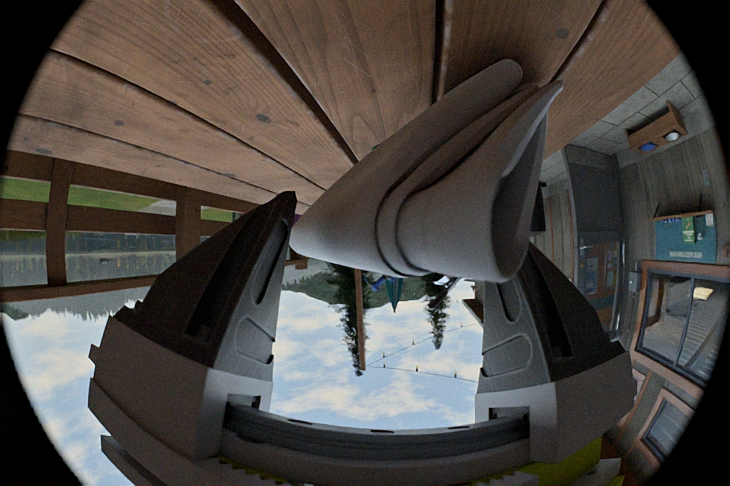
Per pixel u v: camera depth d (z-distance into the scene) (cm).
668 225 63.8
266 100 17.9
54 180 17.6
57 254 21.2
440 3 8.9
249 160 31.7
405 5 8.5
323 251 7.7
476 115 7.4
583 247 138.4
